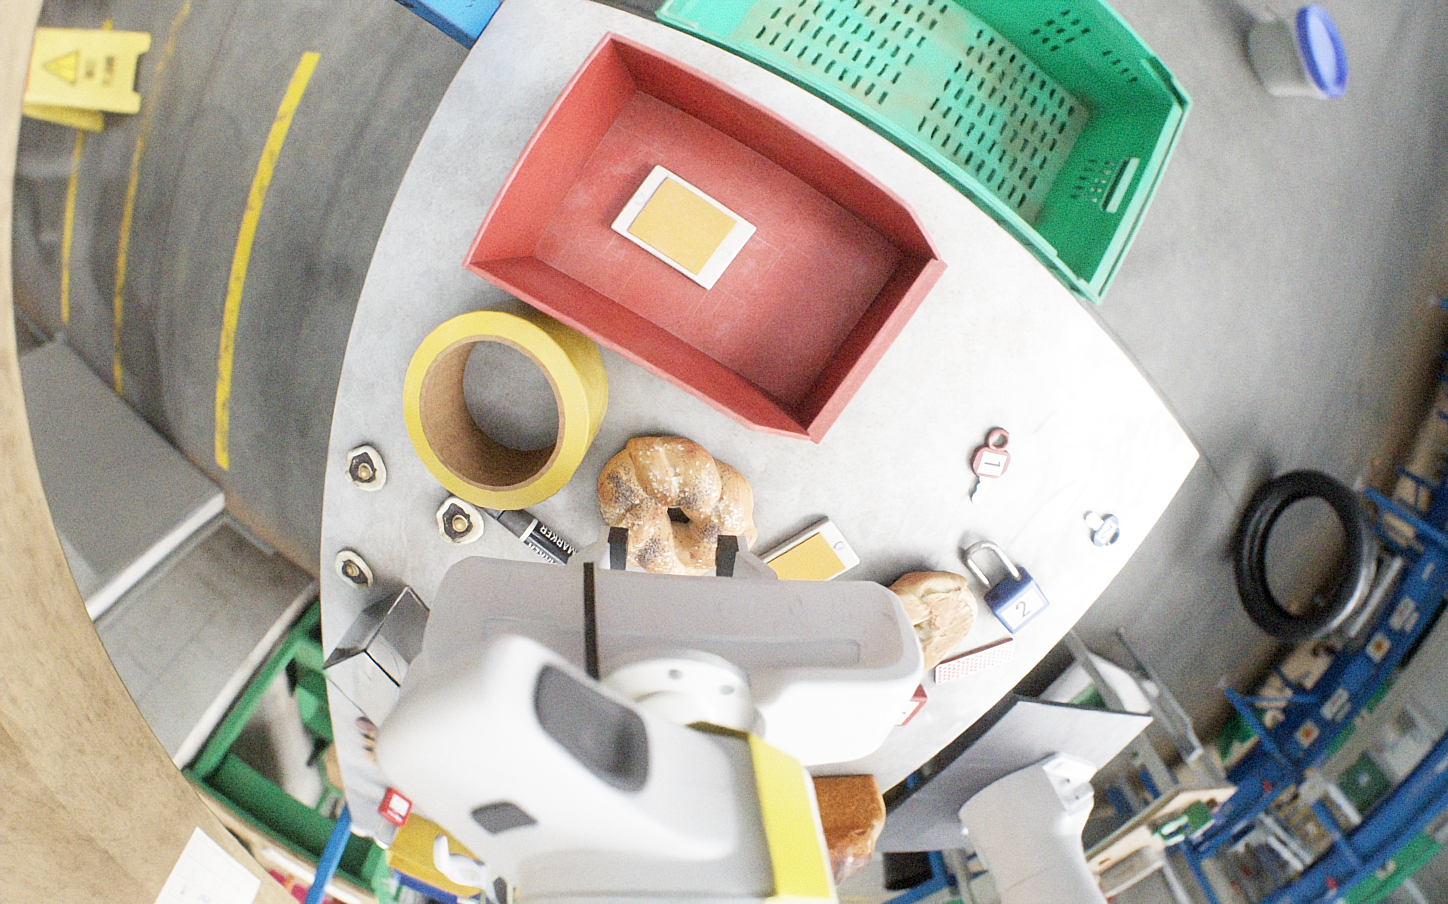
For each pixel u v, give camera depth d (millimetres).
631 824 84
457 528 295
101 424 769
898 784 1845
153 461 912
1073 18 361
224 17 452
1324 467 1311
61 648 53
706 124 212
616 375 271
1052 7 365
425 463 235
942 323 265
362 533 306
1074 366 277
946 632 327
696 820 91
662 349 219
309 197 802
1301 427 1206
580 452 238
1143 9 625
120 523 690
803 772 127
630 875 81
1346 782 2984
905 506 314
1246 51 601
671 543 290
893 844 541
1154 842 962
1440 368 1057
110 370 851
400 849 447
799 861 94
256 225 798
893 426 290
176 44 424
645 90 196
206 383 960
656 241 231
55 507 492
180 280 800
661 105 206
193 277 809
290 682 1196
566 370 220
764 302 254
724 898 79
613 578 207
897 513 315
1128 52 354
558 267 240
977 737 437
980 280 254
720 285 249
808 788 127
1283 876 3067
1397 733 1025
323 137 738
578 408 228
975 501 311
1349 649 1310
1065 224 552
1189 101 351
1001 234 242
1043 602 334
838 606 211
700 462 270
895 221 195
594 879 81
